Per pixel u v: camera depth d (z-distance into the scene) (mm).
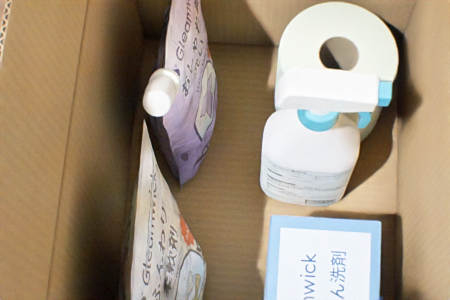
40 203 541
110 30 734
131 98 879
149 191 637
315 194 825
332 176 770
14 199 492
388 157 888
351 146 742
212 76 815
